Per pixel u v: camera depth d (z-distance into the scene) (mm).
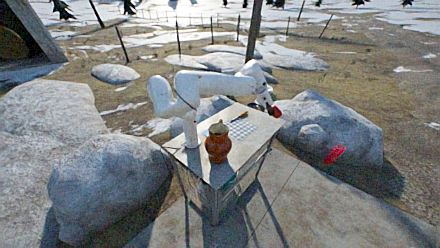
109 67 5006
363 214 1590
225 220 1563
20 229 1432
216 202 1018
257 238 1436
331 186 1845
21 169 1913
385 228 1486
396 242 1396
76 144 2295
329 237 1434
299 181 1905
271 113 755
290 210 1632
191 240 1431
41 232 1435
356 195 1752
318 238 1429
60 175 1333
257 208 1653
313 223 1530
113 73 4626
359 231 1469
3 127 2603
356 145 1991
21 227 1444
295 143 2350
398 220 1540
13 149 2176
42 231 1442
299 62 5482
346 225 1511
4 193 1673
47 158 2063
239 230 1490
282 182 1897
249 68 584
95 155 1452
